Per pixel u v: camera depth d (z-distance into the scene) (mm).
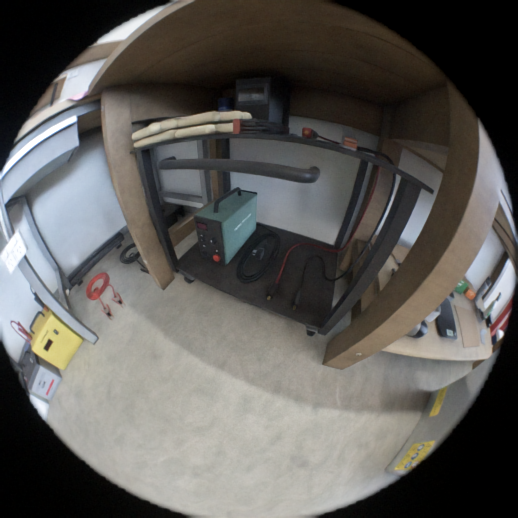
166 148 943
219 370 475
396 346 292
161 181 1176
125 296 658
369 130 420
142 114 309
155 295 685
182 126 253
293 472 171
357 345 322
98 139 531
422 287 161
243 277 600
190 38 85
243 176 879
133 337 516
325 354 504
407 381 337
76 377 273
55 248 488
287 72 294
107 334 493
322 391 409
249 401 397
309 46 119
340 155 589
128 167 366
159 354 488
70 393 188
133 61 90
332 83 302
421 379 309
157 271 642
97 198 725
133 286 709
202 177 907
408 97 136
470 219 64
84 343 417
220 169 221
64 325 326
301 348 540
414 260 196
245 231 715
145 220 511
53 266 463
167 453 197
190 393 400
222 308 664
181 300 679
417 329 268
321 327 456
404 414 222
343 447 217
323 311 505
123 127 277
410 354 267
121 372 392
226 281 594
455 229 92
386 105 285
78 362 334
